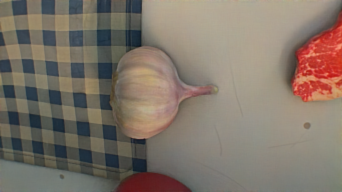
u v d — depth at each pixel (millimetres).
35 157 271
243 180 226
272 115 208
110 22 218
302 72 185
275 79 201
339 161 204
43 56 241
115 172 252
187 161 234
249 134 216
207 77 213
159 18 210
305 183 214
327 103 196
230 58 205
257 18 194
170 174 241
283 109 205
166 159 238
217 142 224
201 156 230
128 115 175
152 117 174
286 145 211
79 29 227
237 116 215
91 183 264
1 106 266
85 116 246
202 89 207
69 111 249
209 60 209
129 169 247
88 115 245
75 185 270
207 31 204
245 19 196
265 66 201
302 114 202
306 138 206
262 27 195
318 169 209
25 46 243
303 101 200
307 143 207
